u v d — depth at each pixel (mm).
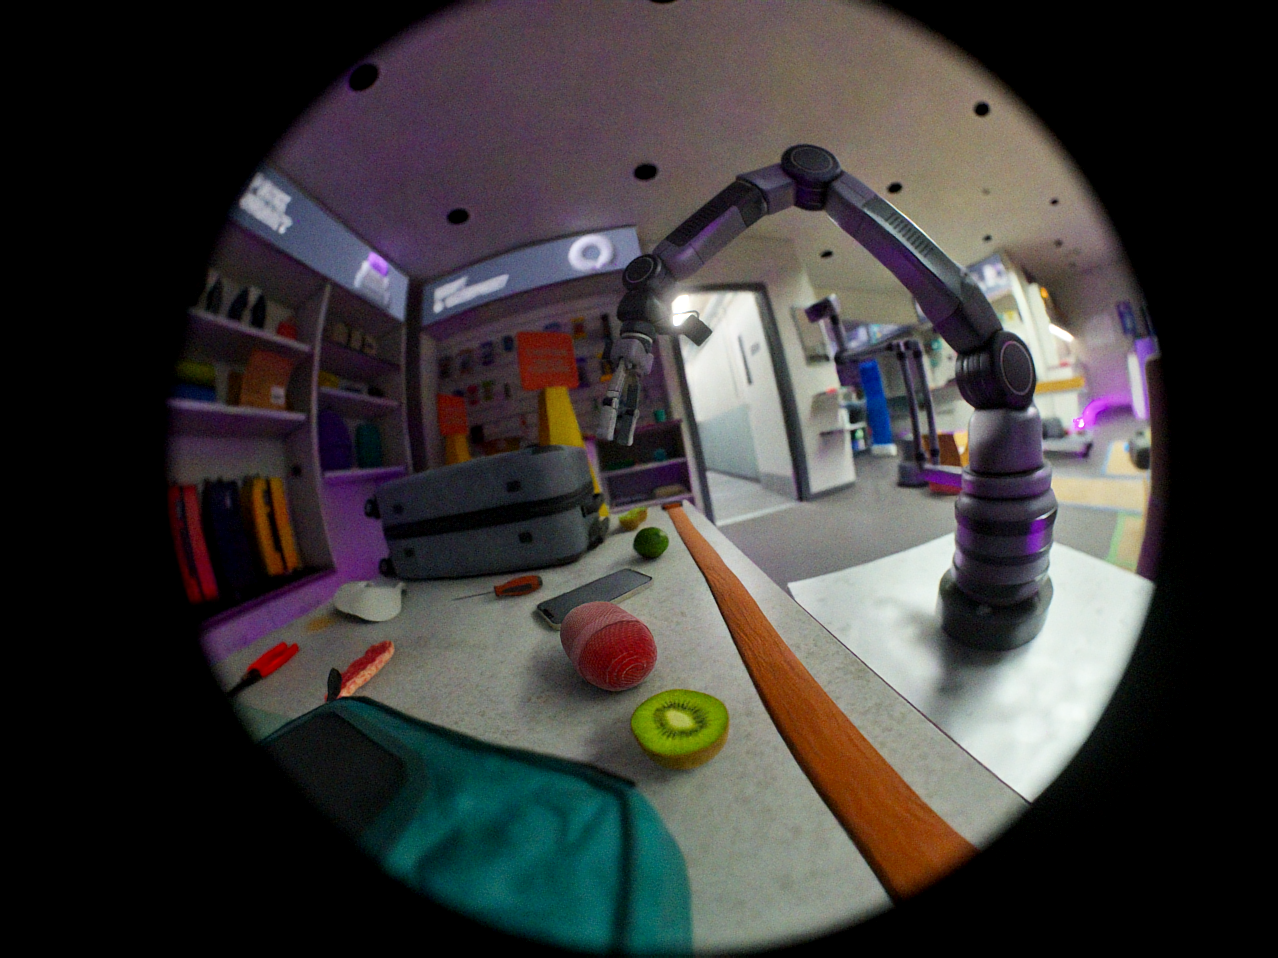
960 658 199
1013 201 859
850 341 6133
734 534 2191
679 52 555
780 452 2872
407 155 682
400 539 441
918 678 212
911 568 447
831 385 2608
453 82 384
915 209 1696
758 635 217
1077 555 164
